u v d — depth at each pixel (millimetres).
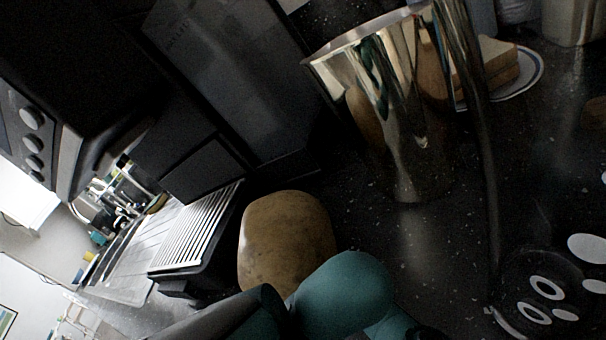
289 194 158
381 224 176
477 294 106
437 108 99
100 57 124
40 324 2759
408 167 134
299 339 62
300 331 61
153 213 805
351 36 127
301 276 130
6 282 2414
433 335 66
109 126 140
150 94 167
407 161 130
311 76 113
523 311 57
